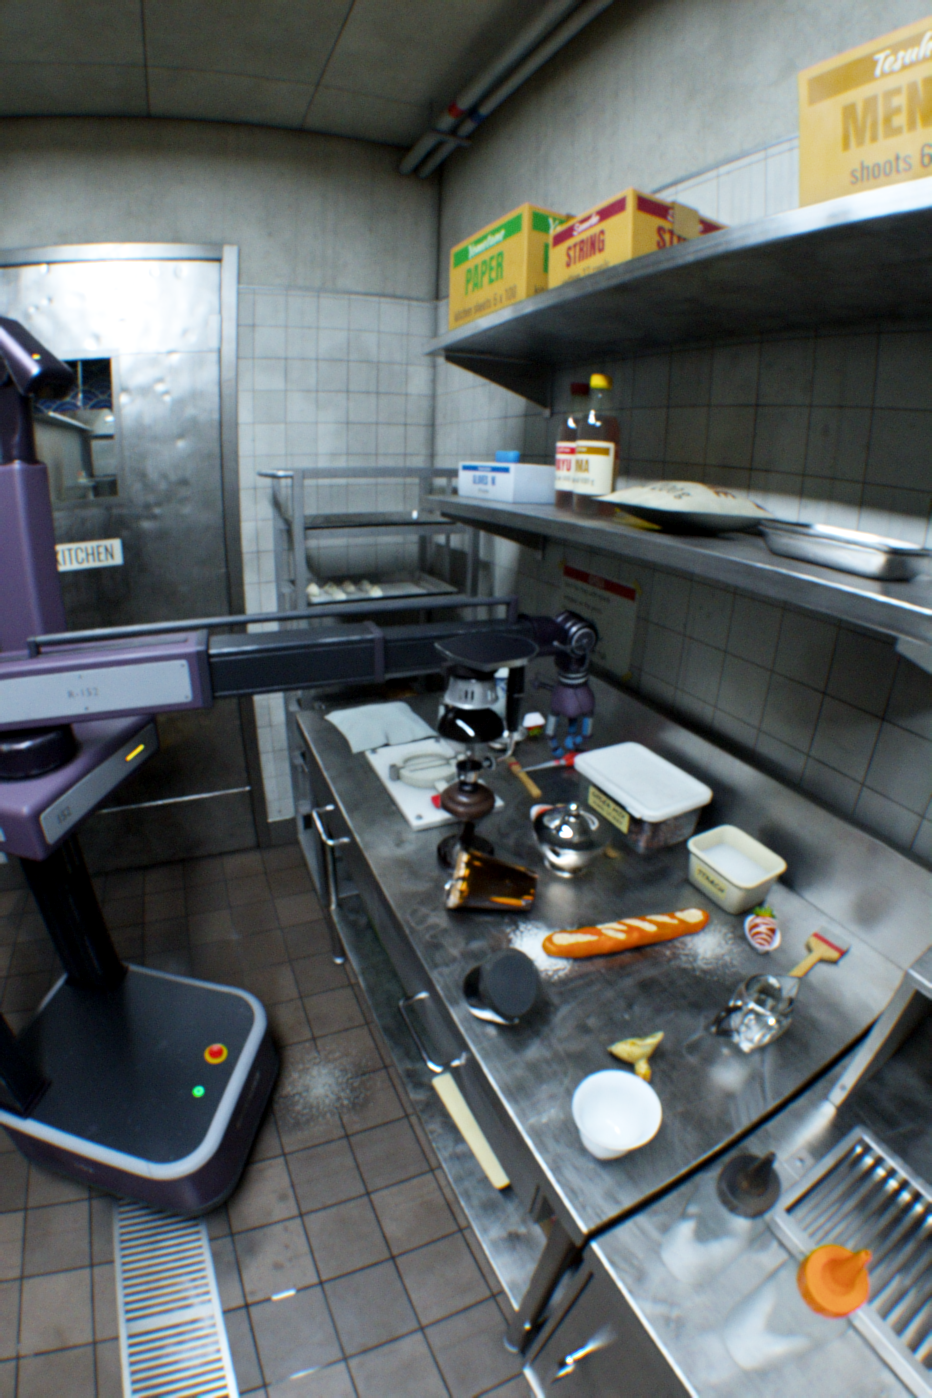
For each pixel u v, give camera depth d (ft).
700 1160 1.438
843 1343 0.873
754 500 2.726
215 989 4.013
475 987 1.915
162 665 2.496
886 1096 1.531
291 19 2.863
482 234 3.127
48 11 2.320
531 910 2.583
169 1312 2.350
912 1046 1.700
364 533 4.716
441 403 5.933
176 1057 3.398
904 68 0.951
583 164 3.294
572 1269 2.323
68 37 2.612
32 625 2.738
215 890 6.235
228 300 4.847
